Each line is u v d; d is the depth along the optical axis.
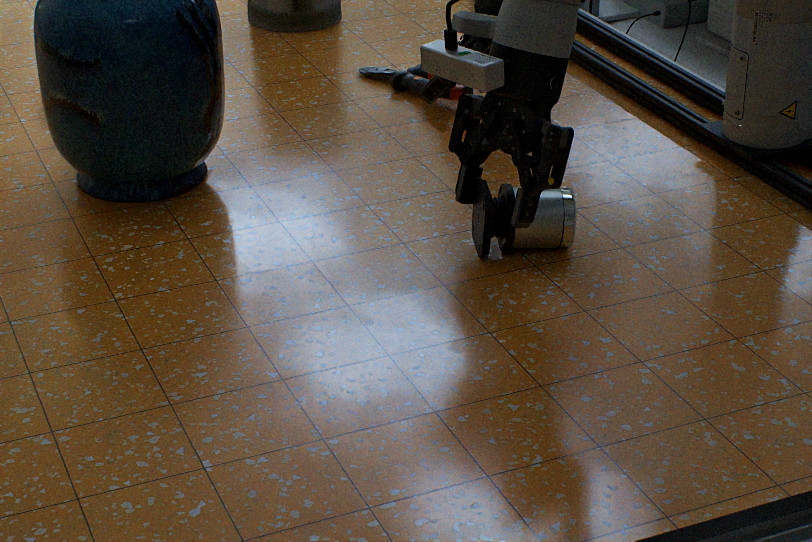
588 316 1.324
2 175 1.613
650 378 1.229
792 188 1.533
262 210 1.528
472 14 1.395
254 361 1.259
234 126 1.735
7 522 1.062
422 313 1.331
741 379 1.227
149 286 1.381
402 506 1.075
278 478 1.107
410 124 1.736
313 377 1.235
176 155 1.513
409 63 1.925
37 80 1.878
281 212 1.523
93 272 1.407
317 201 1.547
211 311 1.337
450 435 1.156
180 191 1.560
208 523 1.059
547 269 1.405
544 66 1.352
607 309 1.335
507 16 1.354
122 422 1.177
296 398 1.206
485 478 1.105
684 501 1.078
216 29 1.510
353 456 1.132
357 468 1.118
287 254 1.438
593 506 1.073
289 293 1.367
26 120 1.756
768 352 1.265
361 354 1.268
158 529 1.053
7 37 2.031
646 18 4.594
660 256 1.428
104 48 1.438
